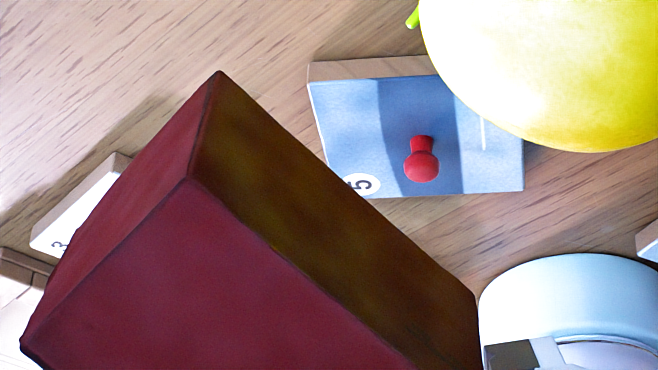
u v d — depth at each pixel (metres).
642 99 0.263
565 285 0.436
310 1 0.342
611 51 0.257
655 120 0.269
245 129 0.247
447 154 0.383
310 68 0.361
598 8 0.256
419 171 0.369
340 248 0.243
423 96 0.360
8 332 0.501
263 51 0.360
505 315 0.445
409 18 0.333
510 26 0.265
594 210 0.422
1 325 0.497
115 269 0.223
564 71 0.262
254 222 0.222
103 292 0.225
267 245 0.219
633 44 0.256
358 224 0.257
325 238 0.240
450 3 0.278
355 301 0.231
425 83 0.355
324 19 0.348
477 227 0.434
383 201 0.422
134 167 0.260
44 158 0.408
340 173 0.393
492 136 0.375
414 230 0.437
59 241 0.434
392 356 0.229
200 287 0.224
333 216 0.251
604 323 0.427
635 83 0.260
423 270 0.266
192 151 0.224
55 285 0.244
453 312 0.262
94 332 0.228
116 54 0.363
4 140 0.401
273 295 0.224
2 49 0.363
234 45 0.359
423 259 0.270
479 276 0.461
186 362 0.230
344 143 0.380
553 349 0.253
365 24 0.349
